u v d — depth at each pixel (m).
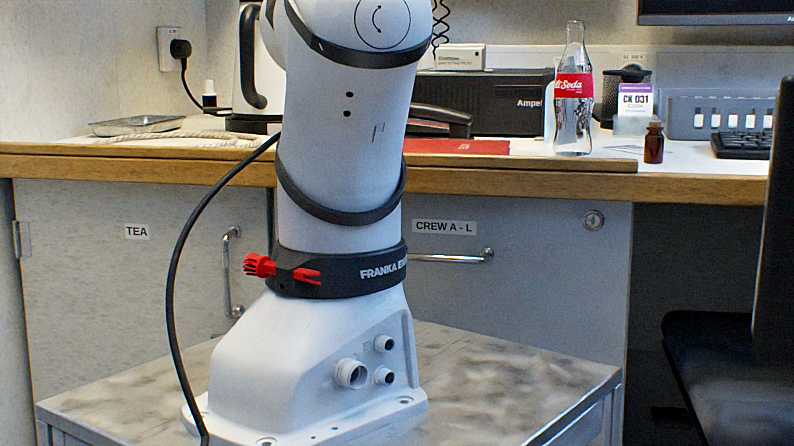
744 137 1.132
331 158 0.691
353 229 0.711
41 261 1.210
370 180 0.706
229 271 1.104
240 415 0.683
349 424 0.691
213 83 1.814
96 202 1.170
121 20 1.478
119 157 1.118
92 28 1.395
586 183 0.982
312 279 0.701
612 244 1.019
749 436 0.941
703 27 1.569
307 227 0.714
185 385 0.672
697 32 1.573
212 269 1.149
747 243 1.598
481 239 1.055
